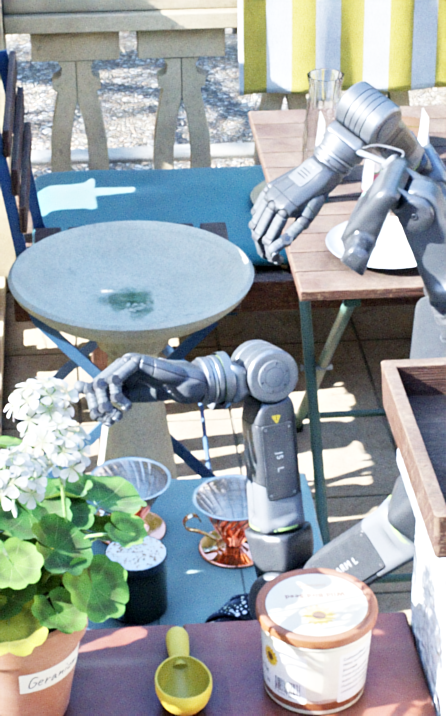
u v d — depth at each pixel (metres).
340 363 4.177
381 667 1.661
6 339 4.281
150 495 2.634
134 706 1.612
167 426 3.266
